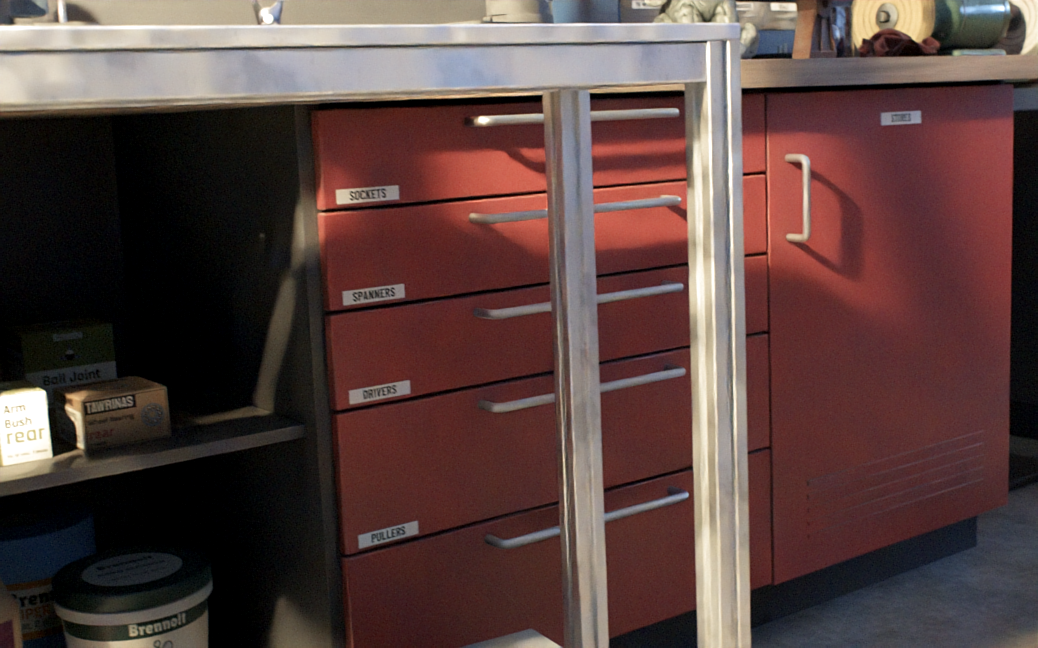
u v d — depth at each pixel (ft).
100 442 4.994
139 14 6.775
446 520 5.529
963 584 7.508
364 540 5.300
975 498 7.738
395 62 3.600
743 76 6.111
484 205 5.486
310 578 5.417
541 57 3.826
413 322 5.338
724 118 4.202
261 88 3.422
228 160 5.561
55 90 3.170
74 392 5.092
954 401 7.526
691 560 6.404
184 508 6.496
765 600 7.039
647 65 4.013
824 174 6.695
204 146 5.747
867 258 6.956
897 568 7.685
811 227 6.677
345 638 5.371
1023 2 9.515
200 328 6.041
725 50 4.162
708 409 4.320
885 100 6.917
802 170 6.439
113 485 6.842
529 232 5.637
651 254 6.058
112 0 6.687
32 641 5.853
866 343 7.019
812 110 6.597
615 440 6.040
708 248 4.223
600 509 5.190
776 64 6.230
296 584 5.536
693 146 4.231
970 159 7.394
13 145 6.384
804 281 6.685
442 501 5.507
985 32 9.106
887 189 6.997
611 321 5.956
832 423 6.920
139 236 6.534
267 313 5.436
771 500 6.715
